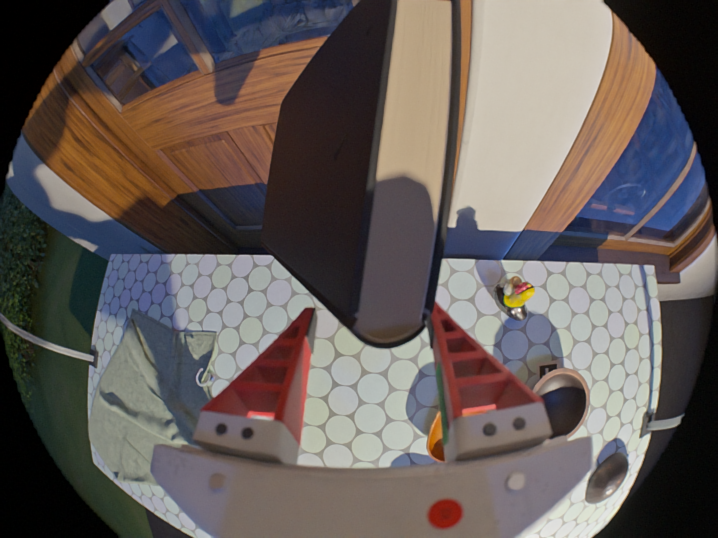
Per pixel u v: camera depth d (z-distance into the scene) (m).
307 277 0.149
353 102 0.111
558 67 0.259
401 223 0.109
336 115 0.128
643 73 0.177
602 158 0.391
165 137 0.782
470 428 0.075
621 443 0.388
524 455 0.059
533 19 0.207
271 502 0.056
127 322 0.722
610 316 0.515
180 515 0.496
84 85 0.474
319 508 0.055
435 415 0.530
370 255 0.106
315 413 0.571
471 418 0.078
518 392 0.085
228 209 1.254
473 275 0.618
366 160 0.098
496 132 0.404
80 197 0.687
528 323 0.558
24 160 0.402
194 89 0.608
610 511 0.279
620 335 0.492
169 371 0.652
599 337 0.506
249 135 0.791
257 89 0.626
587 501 0.346
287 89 0.628
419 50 0.098
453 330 0.119
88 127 0.605
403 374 0.572
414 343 0.591
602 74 0.241
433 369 0.565
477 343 0.107
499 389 0.092
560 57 0.243
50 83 0.301
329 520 0.052
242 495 0.057
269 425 0.083
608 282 0.543
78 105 0.515
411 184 0.108
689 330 0.914
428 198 0.112
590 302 0.539
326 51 0.155
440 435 0.500
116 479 0.544
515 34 0.238
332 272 0.120
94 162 0.674
